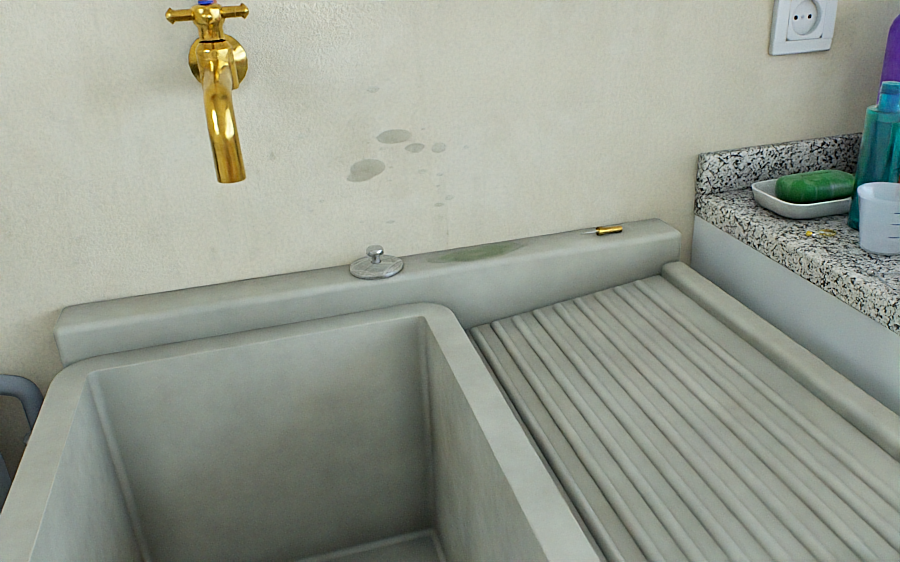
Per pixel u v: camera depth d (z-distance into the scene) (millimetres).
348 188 847
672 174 950
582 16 841
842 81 962
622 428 686
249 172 811
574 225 942
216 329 805
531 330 859
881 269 738
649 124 915
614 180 932
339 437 858
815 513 566
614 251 899
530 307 899
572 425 700
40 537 556
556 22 836
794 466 613
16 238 777
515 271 874
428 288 853
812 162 974
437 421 831
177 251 825
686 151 943
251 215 830
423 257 881
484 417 649
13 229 772
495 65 836
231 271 849
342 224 861
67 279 806
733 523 572
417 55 810
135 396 776
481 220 906
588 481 634
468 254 881
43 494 589
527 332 847
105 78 741
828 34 920
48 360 835
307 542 901
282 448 844
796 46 915
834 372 689
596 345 803
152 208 800
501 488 598
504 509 598
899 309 675
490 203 900
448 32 809
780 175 969
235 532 869
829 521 554
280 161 815
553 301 904
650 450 648
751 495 593
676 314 831
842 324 753
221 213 821
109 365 762
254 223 835
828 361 781
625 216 957
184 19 681
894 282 712
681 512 589
